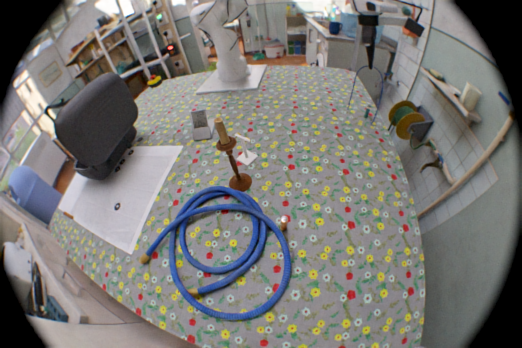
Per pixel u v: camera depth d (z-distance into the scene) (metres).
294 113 0.554
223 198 0.399
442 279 0.462
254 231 0.331
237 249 0.328
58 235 0.389
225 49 0.624
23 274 0.172
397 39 0.757
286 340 0.222
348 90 0.621
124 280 0.302
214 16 0.487
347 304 0.240
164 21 0.900
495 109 0.188
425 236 0.684
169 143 0.553
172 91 0.838
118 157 0.531
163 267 0.318
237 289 0.284
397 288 0.232
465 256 0.356
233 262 0.303
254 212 0.339
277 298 0.257
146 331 0.335
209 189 0.391
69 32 0.821
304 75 0.732
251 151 0.474
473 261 0.299
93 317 0.245
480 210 0.317
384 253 0.277
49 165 1.700
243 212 0.373
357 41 0.602
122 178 0.493
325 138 0.470
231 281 0.287
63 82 1.348
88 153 0.348
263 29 2.917
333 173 0.399
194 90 0.784
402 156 0.987
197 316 0.258
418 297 0.207
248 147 0.485
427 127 0.678
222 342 0.228
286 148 0.464
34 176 0.834
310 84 0.671
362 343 0.191
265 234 0.327
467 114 0.314
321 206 0.356
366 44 0.285
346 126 0.491
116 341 0.207
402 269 0.250
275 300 0.256
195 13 0.456
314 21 1.600
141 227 0.379
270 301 0.255
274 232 0.323
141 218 0.394
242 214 0.370
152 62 1.157
